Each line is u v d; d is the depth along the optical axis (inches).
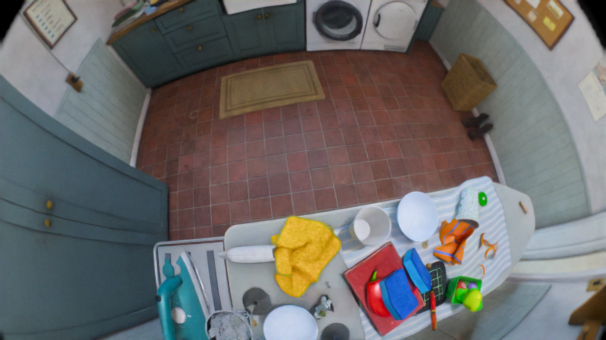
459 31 52.05
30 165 10.03
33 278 7.68
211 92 67.13
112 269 27.09
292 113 62.98
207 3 40.89
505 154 50.26
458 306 16.07
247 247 17.13
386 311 14.48
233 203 55.70
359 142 59.70
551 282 11.15
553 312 6.49
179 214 55.16
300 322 16.38
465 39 51.11
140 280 34.74
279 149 59.64
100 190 27.62
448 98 64.56
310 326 15.73
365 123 61.51
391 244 17.12
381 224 16.25
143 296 33.94
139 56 49.44
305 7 51.69
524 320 9.92
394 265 16.56
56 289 11.89
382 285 14.57
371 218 17.57
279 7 48.49
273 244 17.31
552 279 11.14
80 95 30.48
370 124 61.40
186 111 65.31
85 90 32.16
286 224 19.22
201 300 16.96
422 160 57.82
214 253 19.36
